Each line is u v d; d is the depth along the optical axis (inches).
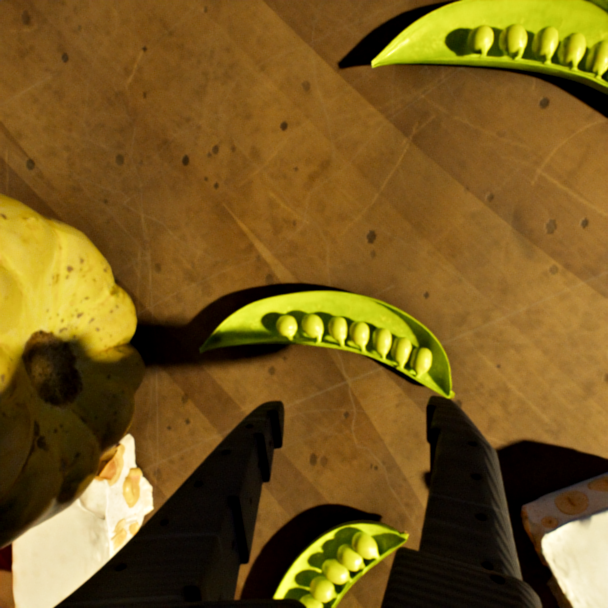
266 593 7.00
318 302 6.53
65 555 6.60
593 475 6.17
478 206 6.21
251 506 4.21
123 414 5.98
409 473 6.56
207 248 6.88
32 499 4.87
